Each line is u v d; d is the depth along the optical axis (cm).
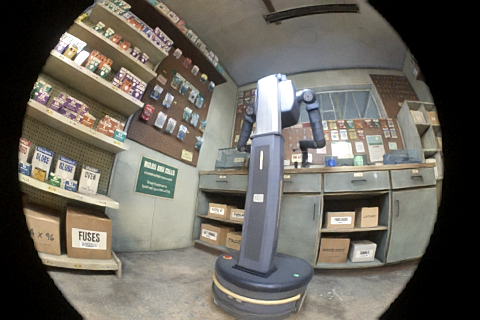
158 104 129.8
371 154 130.2
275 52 187.4
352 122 150.4
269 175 65.4
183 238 152.0
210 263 118.2
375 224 83.4
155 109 127.2
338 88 180.6
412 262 40.2
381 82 130.6
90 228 51.2
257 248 58.0
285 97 85.1
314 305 50.2
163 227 131.7
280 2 103.8
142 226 112.3
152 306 42.4
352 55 142.1
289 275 51.8
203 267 106.6
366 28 86.3
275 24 138.3
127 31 73.1
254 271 54.8
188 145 165.5
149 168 123.7
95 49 57.8
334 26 110.9
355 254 83.1
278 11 106.0
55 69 34.5
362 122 143.9
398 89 111.3
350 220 96.0
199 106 173.5
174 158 150.1
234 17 137.3
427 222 40.3
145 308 39.1
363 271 68.8
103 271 52.3
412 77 83.5
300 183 117.6
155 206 126.9
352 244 94.7
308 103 86.0
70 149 62.1
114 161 91.0
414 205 54.6
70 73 43.7
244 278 49.7
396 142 111.0
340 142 156.3
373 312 24.0
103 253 54.3
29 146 26.8
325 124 170.7
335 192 105.1
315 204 106.1
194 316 43.5
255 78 251.9
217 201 201.9
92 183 64.8
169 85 139.6
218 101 220.1
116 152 88.3
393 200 69.2
